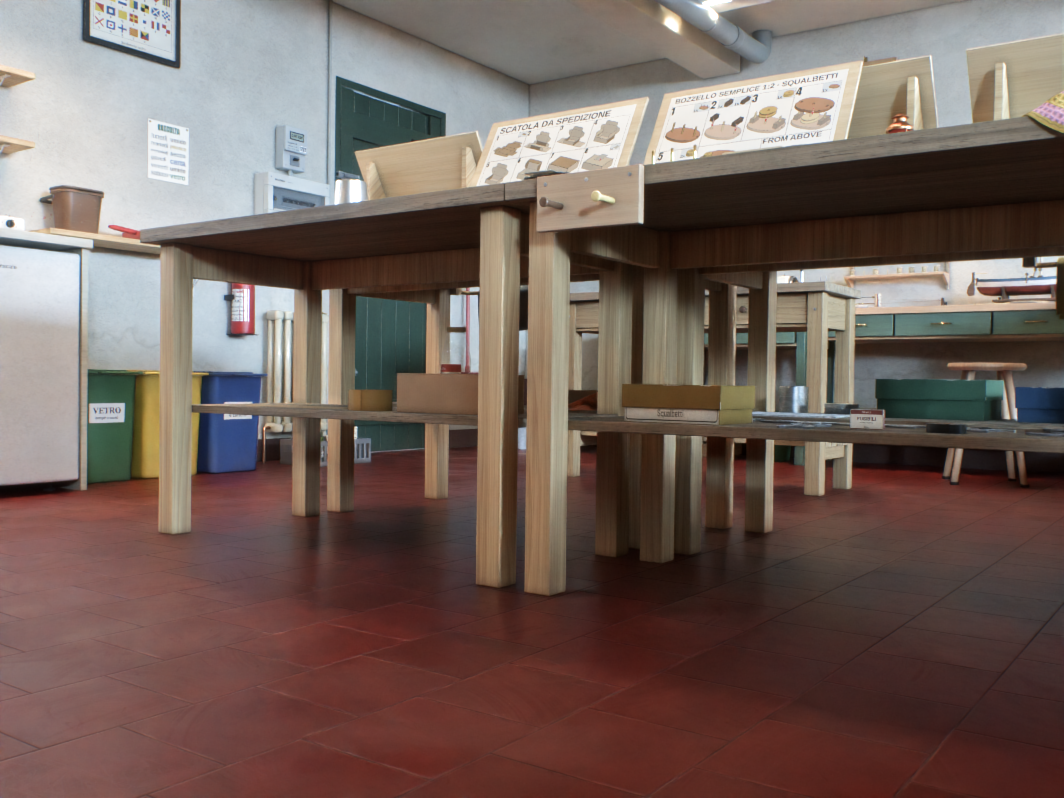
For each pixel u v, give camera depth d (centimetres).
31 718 121.9
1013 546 264.5
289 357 498.2
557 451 196.8
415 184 298.7
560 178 186.2
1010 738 119.6
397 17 554.3
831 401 555.1
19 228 353.5
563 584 199.6
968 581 216.1
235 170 484.0
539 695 133.9
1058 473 493.0
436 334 351.0
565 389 198.6
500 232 201.6
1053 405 218.6
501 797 100.9
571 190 184.8
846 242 209.1
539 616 178.9
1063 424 212.7
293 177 499.8
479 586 204.2
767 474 282.7
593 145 244.9
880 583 212.8
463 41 592.3
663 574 219.6
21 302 341.8
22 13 398.7
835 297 393.8
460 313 623.8
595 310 434.9
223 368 481.0
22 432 343.1
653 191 184.6
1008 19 505.8
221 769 107.0
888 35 540.1
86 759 109.2
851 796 102.2
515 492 206.5
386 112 570.0
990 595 201.9
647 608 186.4
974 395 228.8
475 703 130.2
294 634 163.9
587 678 141.8
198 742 114.8
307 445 302.5
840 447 401.0
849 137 225.4
